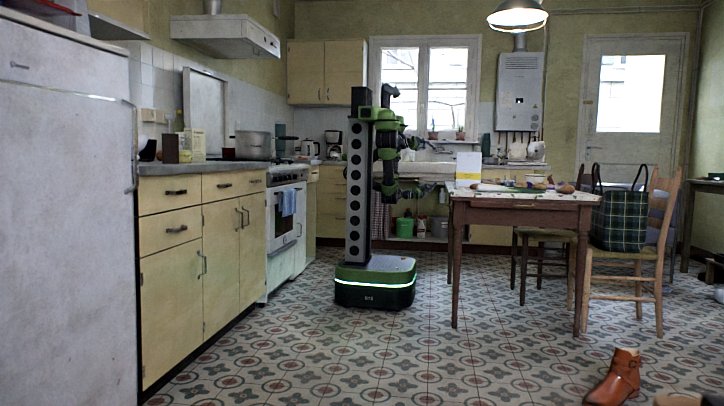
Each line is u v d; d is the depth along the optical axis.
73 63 1.312
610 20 4.872
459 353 2.349
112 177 1.484
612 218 2.573
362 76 4.972
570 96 4.994
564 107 5.012
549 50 4.980
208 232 2.155
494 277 3.847
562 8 4.925
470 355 2.328
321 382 2.023
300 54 5.043
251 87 4.154
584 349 2.436
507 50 5.039
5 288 1.129
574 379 2.103
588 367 2.227
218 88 3.355
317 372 2.114
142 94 2.625
